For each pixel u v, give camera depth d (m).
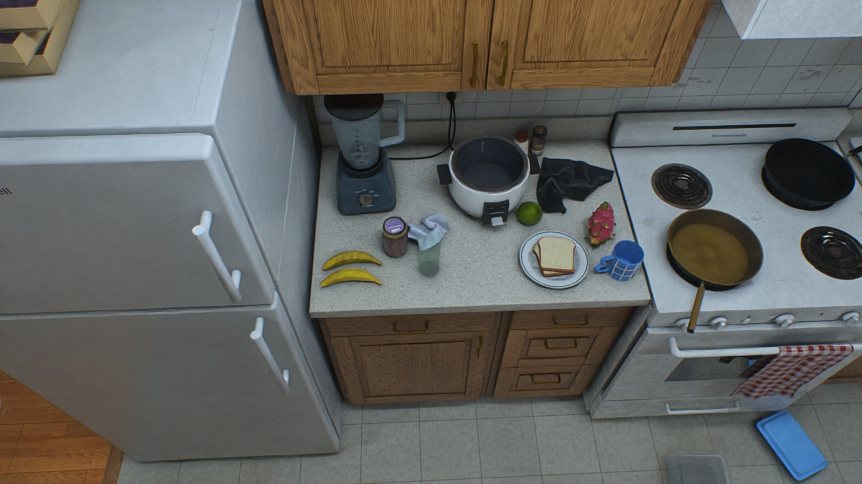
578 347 1.992
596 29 1.306
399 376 2.124
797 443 2.306
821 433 2.393
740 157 1.977
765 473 2.305
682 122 1.914
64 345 1.444
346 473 2.289
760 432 2.393
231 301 1.193
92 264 1.167
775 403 2.292
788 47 1.759
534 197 1.874
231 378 1.656
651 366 1.931
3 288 1.223
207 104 0.992
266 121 1.320
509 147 1.795
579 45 1.338
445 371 2.106
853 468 2.319
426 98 1.848
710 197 1.880
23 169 0.942
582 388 2.301
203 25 1.109
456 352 1.979
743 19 1.185
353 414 2.417
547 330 1.871
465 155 1.812
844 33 1.195
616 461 2.324
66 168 0.944
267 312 1.358
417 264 1.732
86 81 1.020
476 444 2.355
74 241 1.103
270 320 1.390
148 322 1.370
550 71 1.392
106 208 1.029
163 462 2.306
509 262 1.739
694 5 1.266
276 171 1.400
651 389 2.104
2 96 0.998
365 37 1.295
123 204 1.023
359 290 1.682
